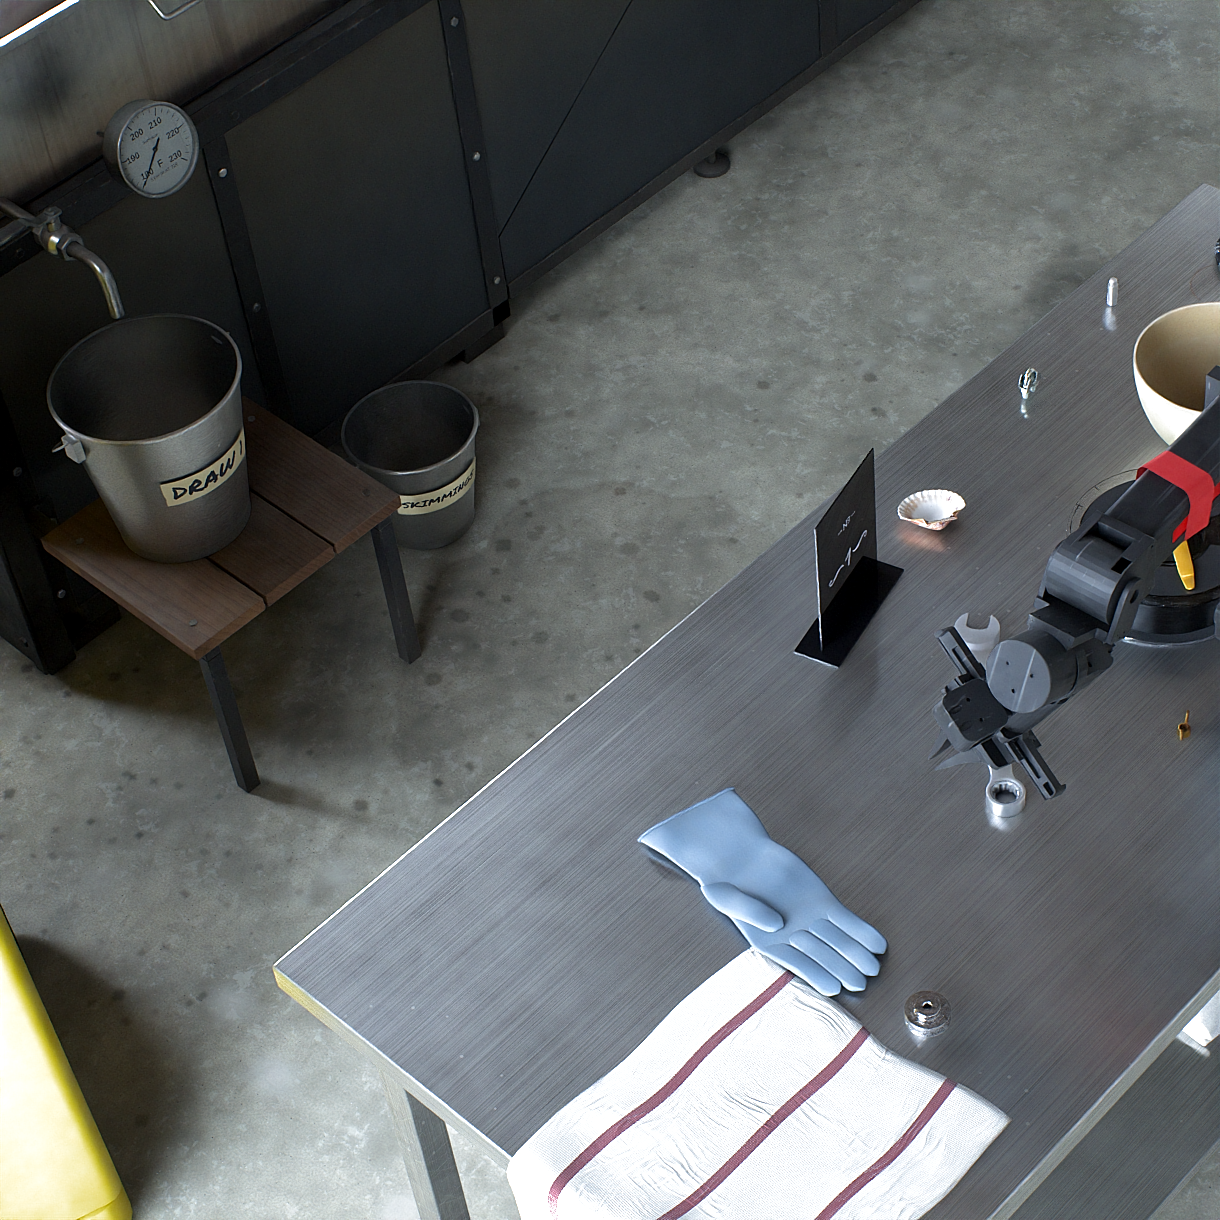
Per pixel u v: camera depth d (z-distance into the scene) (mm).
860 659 2664
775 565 2766
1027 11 4898
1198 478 2171
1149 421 2866
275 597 3568
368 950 2467
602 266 4493
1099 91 4709
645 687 2664
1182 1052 3058
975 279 4382
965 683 2164
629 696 2658
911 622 2693
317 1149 3330
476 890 2505
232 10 3623
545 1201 2276
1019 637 2116
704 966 2421
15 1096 2993
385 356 4181
